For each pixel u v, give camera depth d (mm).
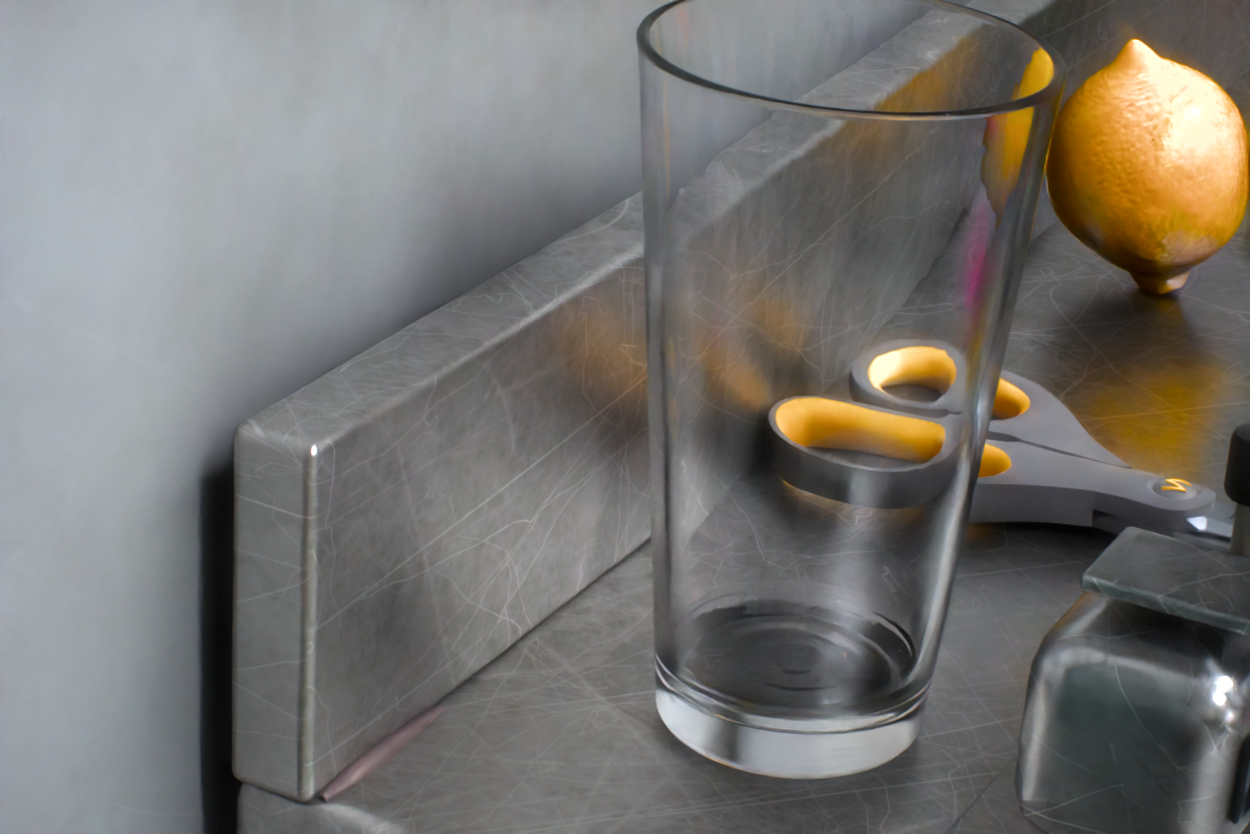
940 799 646
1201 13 1062
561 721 666
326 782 632
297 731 622
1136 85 887
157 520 606
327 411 612
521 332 661
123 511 594
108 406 581
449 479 648
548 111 711
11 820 585
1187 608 602
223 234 602
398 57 645
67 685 591
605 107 736
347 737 636
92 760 605
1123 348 880
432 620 657
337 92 627
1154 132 879
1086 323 896
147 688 617
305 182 625
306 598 609
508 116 694
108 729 608
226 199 600
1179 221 885
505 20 682
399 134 653
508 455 670
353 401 617
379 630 637
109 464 586
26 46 531
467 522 660
